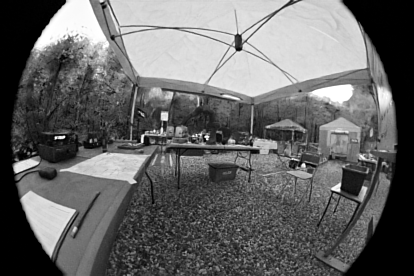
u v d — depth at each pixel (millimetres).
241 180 2292
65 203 101
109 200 194
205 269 469
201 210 1237
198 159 4080
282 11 615
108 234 111
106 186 248
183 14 918
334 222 524
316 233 544
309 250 394
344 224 376
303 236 596
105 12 334
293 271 276
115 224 149
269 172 2865
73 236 51
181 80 2381
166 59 1826
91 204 149
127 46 1077
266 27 1058
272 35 1122
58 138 247
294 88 1718
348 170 477
